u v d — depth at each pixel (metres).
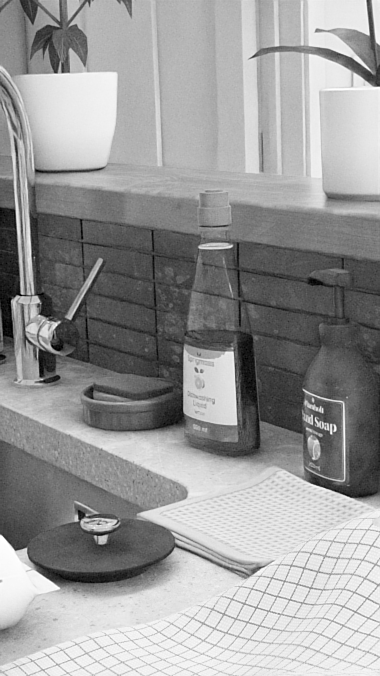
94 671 0.611
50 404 1.310
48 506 1.268
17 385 1.388
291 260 1.129
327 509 0.945
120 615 0.792
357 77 2.817
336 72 2.791
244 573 0.842
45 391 1.366
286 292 1.142
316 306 1.110
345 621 0.578
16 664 0.615
